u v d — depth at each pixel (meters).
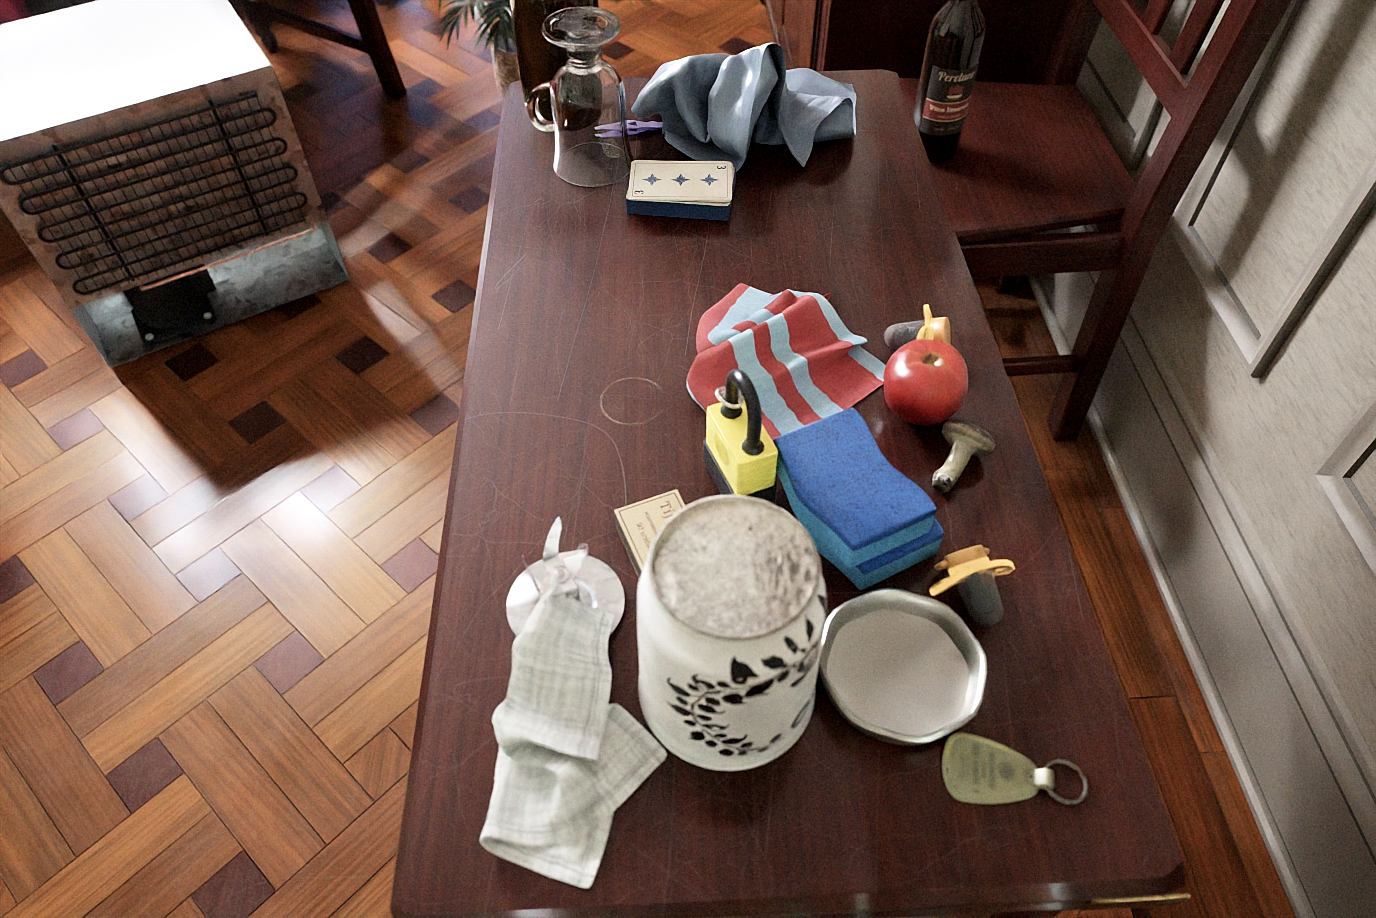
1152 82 1.294
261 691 1.384
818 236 0.860
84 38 1.649
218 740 1.338
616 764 0.543
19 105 1.512
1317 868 1.151
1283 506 1.217
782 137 0.945
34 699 1.380
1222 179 1.318
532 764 0.539
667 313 0.796
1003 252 1.346
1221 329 1.335
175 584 1.502
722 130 0.903
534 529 0.658
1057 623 0.608
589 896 0.506
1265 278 1.234
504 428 0.717
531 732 0.539
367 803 1.279
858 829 0.527
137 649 1.430
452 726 0.567
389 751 1.325
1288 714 1.194
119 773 1.309
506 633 0.606
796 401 0.724
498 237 0.863
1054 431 1.656
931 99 1.347
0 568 1.525
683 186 0.875
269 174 1.707
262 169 1.694
